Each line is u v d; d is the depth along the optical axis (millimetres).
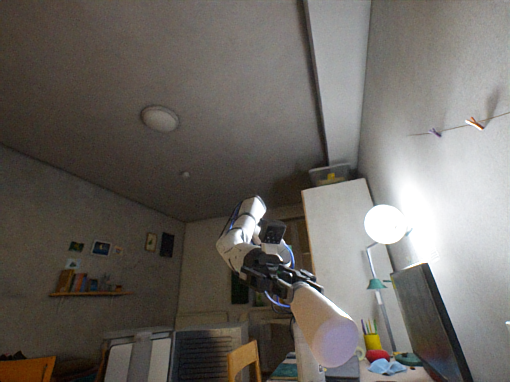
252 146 2375
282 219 3893
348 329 232
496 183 496
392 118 1040
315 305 260
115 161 2458
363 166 1990
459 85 548
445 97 612
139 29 1288
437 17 576
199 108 1856
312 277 372
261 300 3533
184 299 3834
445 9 540
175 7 1202
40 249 2208
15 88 1577
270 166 2765
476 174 554
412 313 737
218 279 3787
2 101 1666
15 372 1124
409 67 776
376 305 1527
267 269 373
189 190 3222
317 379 743
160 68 1513
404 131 935
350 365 937
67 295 2276
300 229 3809
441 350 550
